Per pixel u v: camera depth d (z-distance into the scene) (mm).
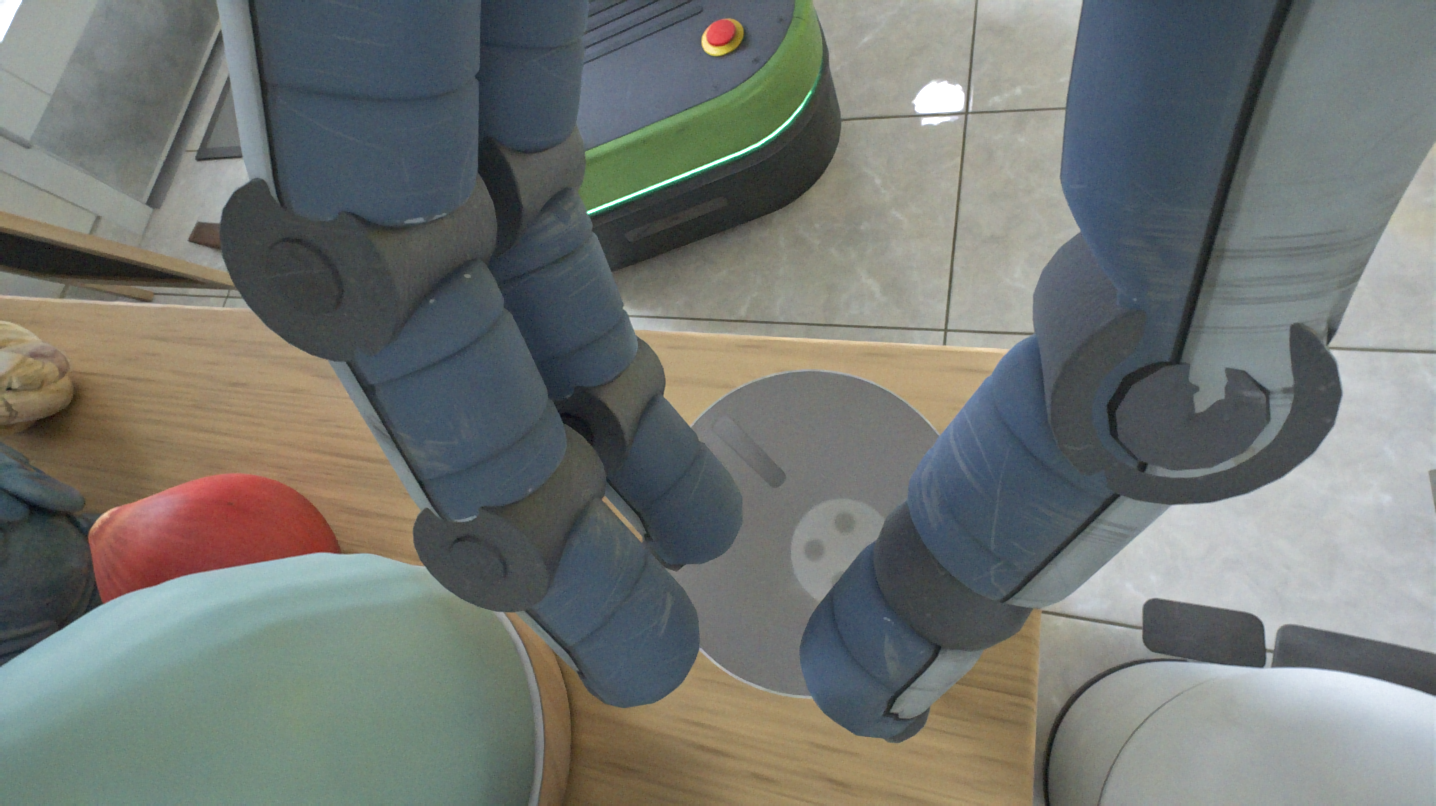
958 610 81
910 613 85
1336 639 432
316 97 57
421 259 68
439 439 74
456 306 72
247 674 177
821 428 232
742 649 205
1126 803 429
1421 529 723
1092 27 56
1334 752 402
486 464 77
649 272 1086
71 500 328
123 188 1454
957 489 77
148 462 385
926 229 972
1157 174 54
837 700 95
